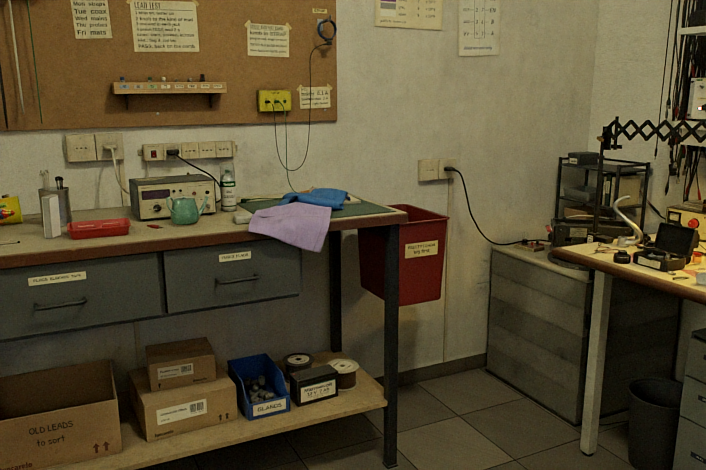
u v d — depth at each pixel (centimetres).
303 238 178.7
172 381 194.2
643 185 268.6
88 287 158.7
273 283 180.8
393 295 201.8
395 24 237.6
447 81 253.3
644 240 213.6
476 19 253.0
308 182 235.9
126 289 162.9
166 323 223.2
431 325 275.3
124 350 218.6
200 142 212.2
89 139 197.1
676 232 190.0
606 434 236.0
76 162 199.6
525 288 258.7
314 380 207.7
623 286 237.2
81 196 202.3
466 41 252.9
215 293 173.8
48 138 194.7
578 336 234.5
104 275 159.8
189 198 179.3
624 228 237.2
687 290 167.9
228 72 212.8
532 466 216.5
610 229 238.4
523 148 277.4
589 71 284.9
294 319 245.2
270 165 228.0
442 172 257.7
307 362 224.0
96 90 196.2
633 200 263.2
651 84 259.9
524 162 279.3
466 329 284.6
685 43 225.9
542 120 278.8
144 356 222.2
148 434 186.0
